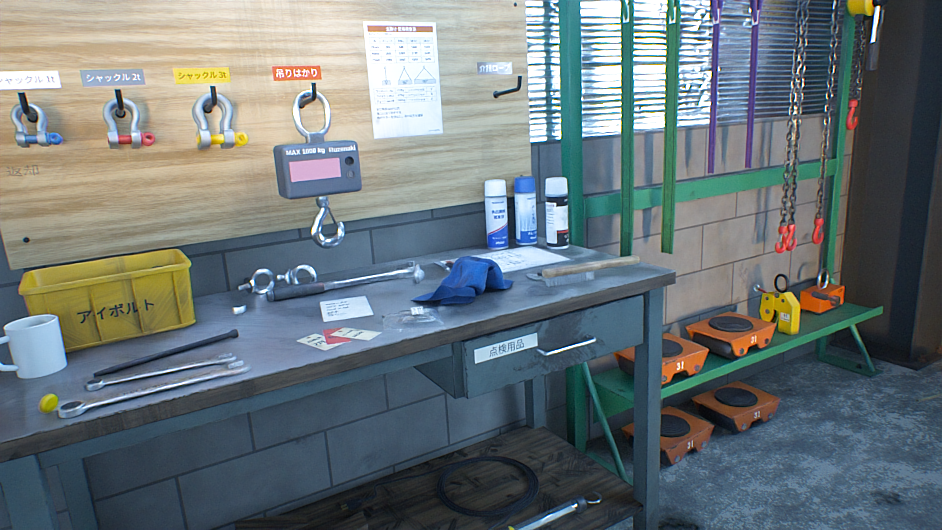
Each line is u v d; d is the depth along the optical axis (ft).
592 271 5.018
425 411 6.682
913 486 6.769
